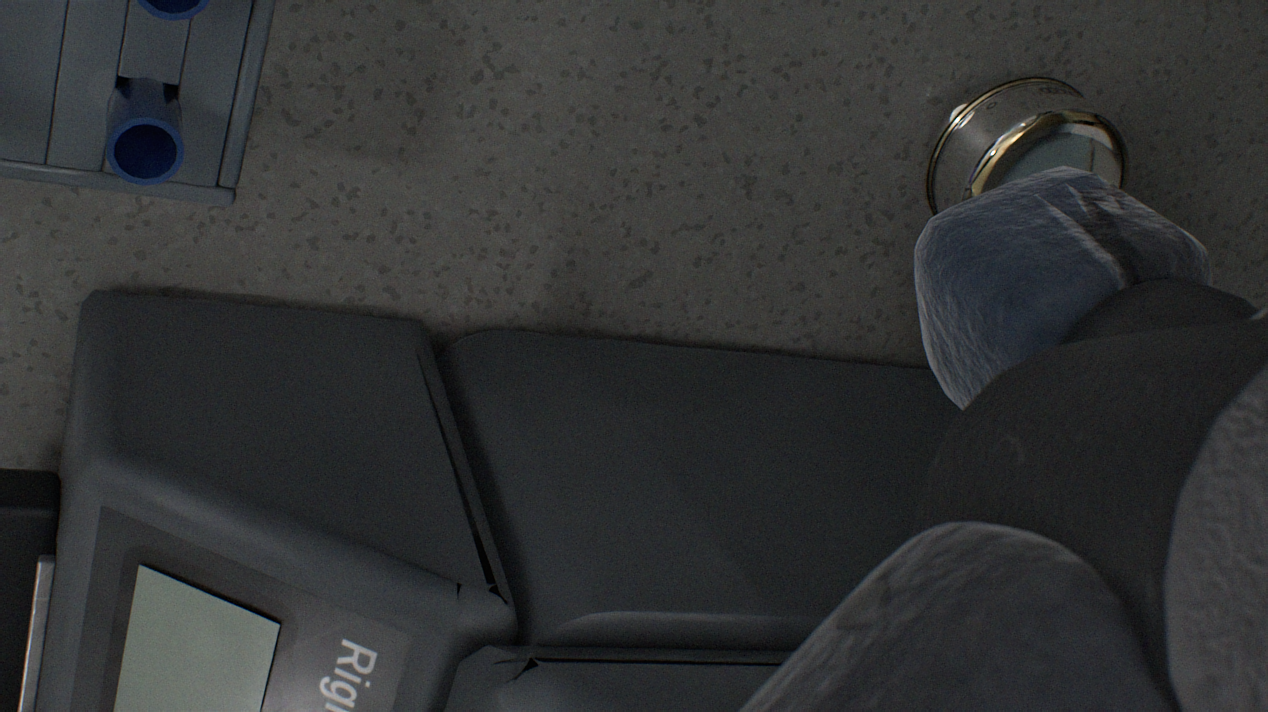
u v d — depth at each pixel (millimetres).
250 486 227
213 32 189
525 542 239
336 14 259
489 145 279
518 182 285
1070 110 284
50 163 192
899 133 300
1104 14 297
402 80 268
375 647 221
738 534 249
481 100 274
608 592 227
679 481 259
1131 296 86
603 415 271
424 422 254
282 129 267
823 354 325
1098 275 88
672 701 209
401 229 284
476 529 232
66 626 239
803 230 307
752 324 316
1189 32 305
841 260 313
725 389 291
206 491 224
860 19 284
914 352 331
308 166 272
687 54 279
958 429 56
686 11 275
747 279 310
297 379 256
